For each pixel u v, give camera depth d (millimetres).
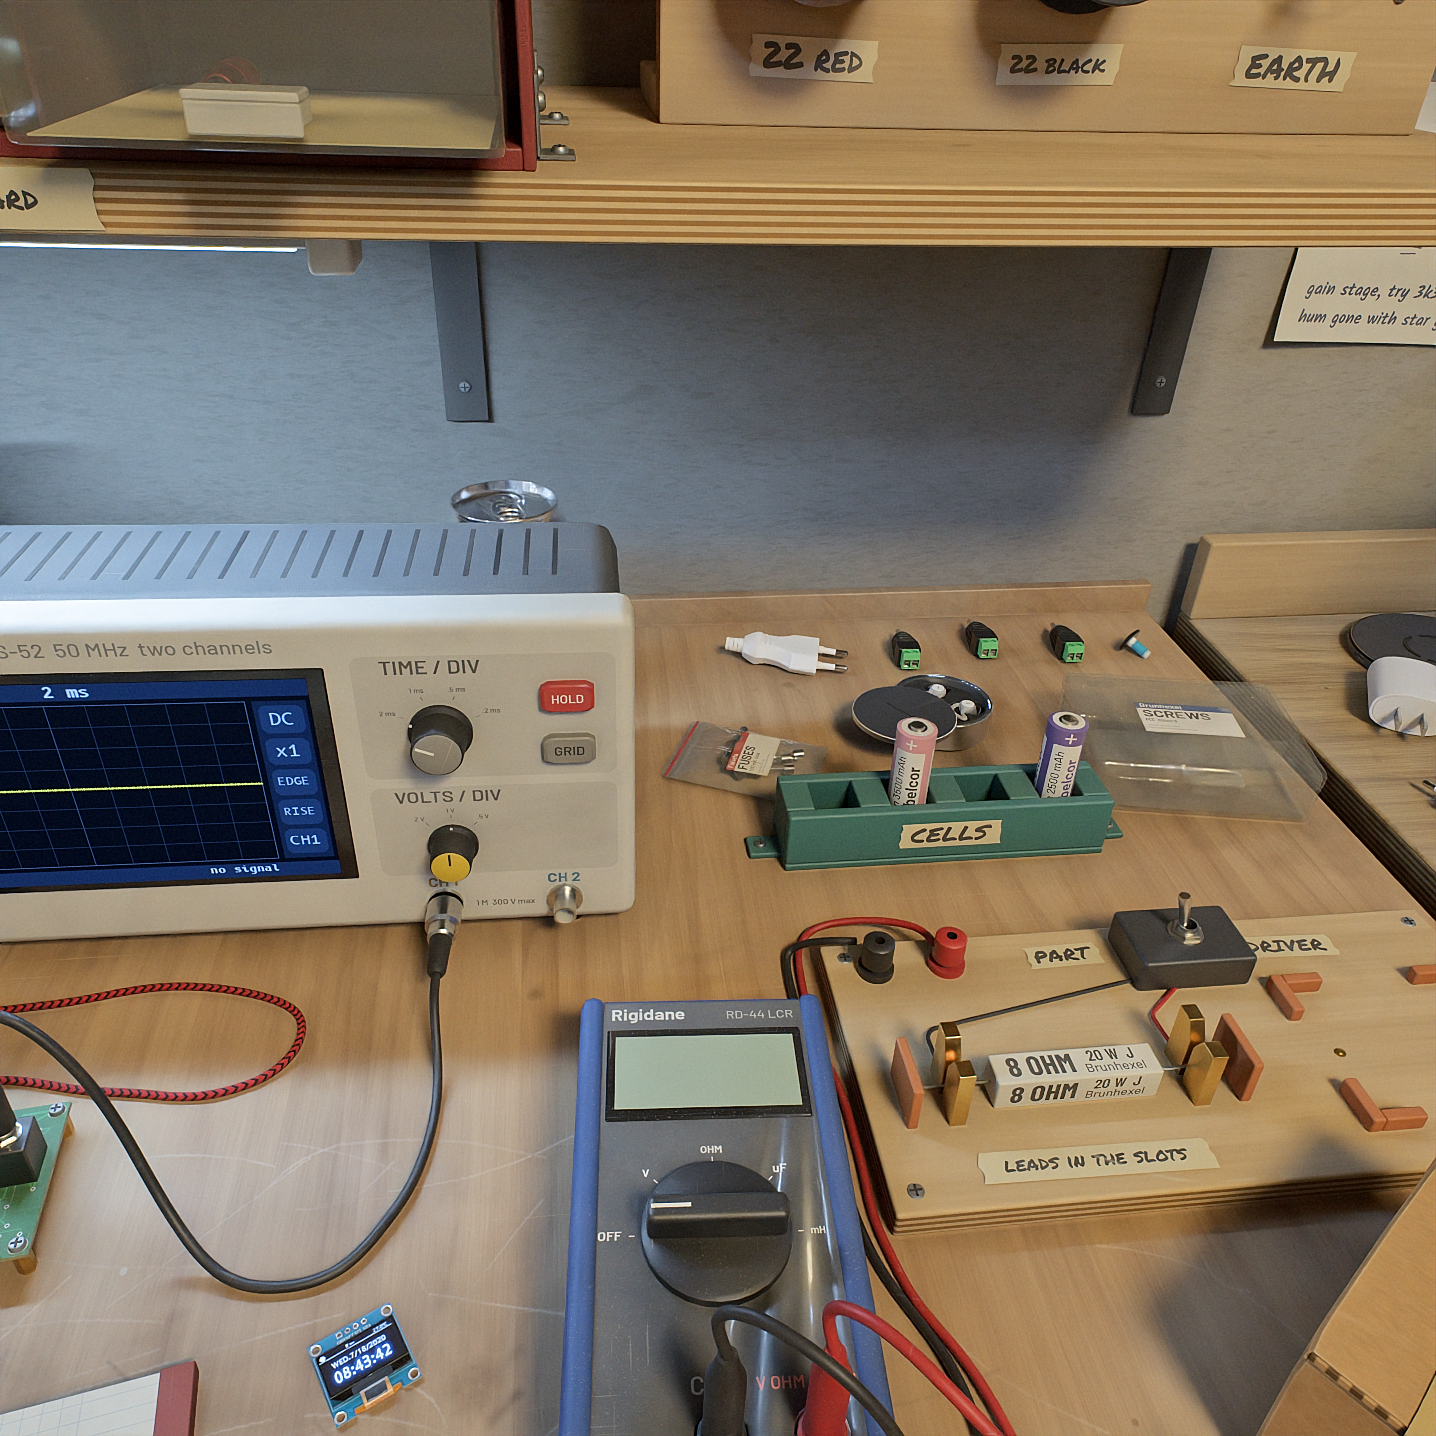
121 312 609
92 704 416
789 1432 301
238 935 496
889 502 724
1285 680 707
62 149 334
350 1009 464
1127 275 666
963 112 472
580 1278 331
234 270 605
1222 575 752
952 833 541
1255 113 488
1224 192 371
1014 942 491
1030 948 488
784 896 528
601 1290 330
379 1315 359
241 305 615
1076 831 551
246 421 648
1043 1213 392
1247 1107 424
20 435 637
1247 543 742
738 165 378
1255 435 732
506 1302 366
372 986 474
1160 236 375
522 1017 463
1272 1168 403
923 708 626
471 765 449
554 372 654
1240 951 469
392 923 505
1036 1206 389
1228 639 748
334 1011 462
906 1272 379
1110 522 752
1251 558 748
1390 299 692
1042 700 678
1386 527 782
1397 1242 328
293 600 421
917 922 517
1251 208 374
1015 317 671
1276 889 544
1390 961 490
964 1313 368
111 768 431
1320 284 680
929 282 654
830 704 666
